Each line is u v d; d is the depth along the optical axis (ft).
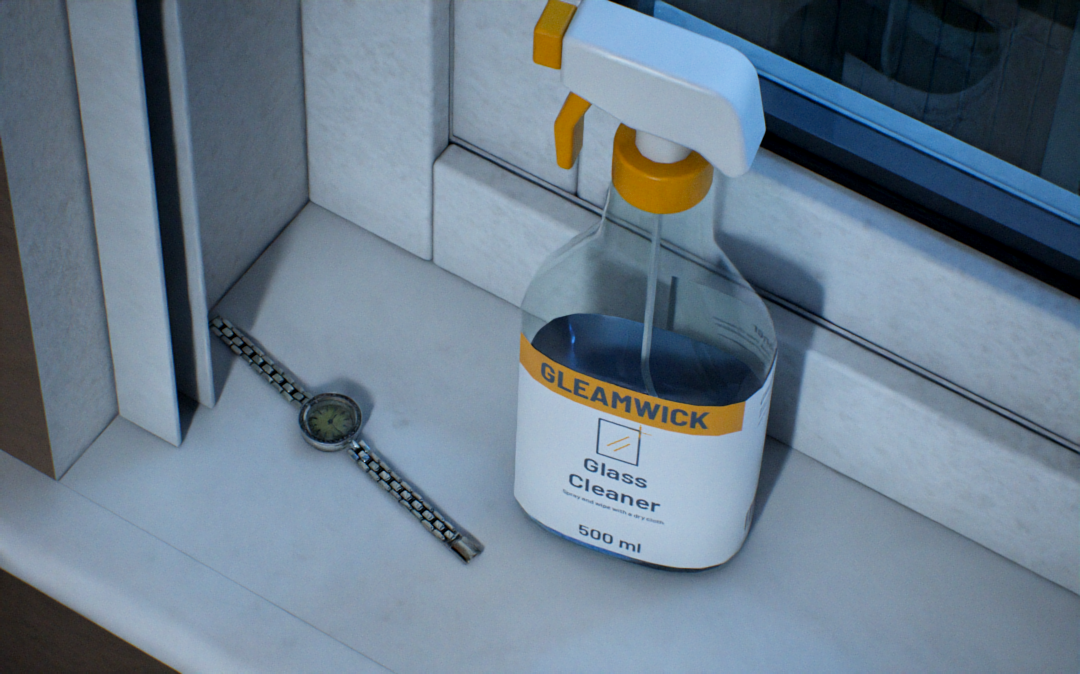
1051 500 3.730
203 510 3.879
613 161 3.370
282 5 3.876
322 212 4.202
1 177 3.452
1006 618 3.812
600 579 3.831
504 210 3.964
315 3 3.889
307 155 4.136
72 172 3.577
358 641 3.762
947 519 3.877
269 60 3.913
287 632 3.767
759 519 3.896
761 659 3.763
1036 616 3.815
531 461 3.765
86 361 3.828
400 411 3.989
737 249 3.848
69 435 3.878
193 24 3.683
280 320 4.079
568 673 3.741
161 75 3.506
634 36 3.245
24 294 3.609
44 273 3.626
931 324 3.732
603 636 3.777
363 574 3.825
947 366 3.770
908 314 3.744
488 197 3.965
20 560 3.846
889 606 3.818
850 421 3.852
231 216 4.019
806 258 3.782
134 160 3.517
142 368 3.844
